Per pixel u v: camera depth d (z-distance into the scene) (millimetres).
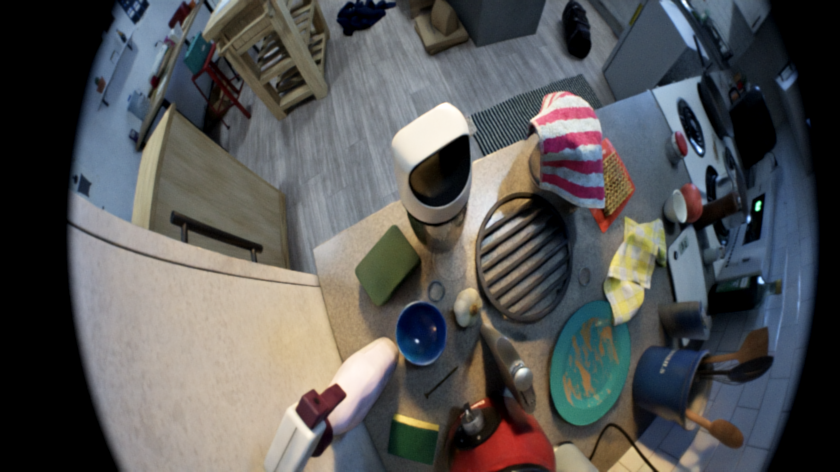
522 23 1469
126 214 470
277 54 1143
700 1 650
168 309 85
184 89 1162
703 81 431
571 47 1502
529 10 1365
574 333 350
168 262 97
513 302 359
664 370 262
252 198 1015
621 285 360
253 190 1031
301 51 1104
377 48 1585
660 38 830
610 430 323
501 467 200
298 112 1501
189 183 551
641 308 365
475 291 351
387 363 287
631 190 391
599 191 293
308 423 106
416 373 358
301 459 101
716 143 444
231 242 221
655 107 455
